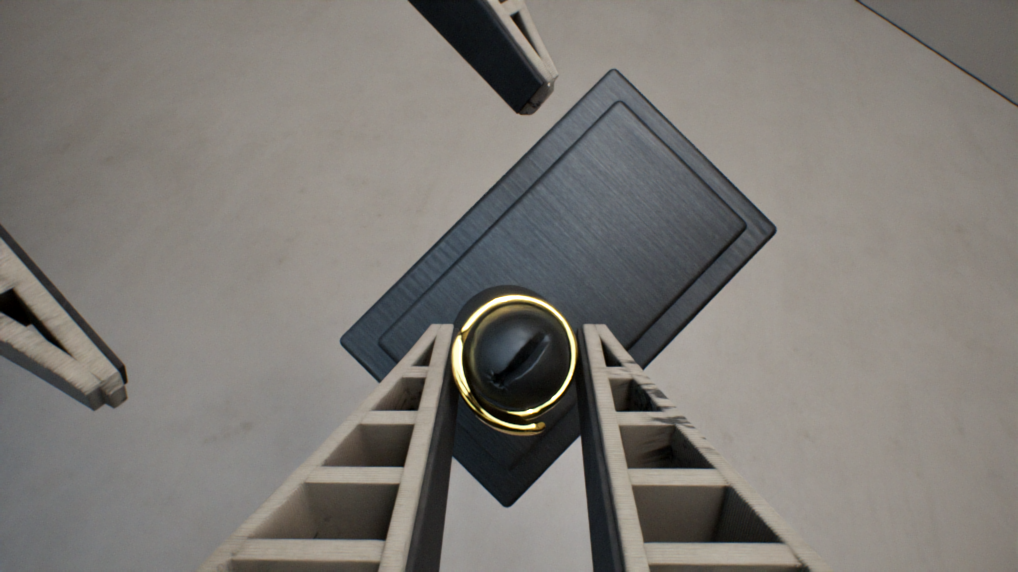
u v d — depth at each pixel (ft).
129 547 0.999
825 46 2.110
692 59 2.009
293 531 0.267
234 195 1.509
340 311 1.312
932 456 1.179
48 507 1.030
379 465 0.318
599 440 0.295
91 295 1.302
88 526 1.015
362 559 0.232
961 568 1.051
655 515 0.274
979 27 1.987
